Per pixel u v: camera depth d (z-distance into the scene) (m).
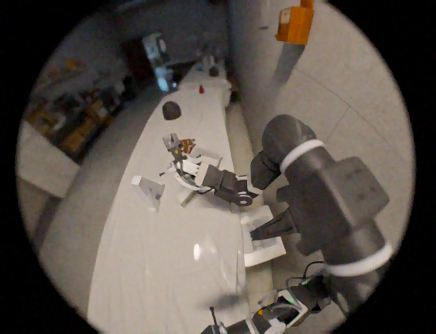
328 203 0.118
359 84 0.211
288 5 0.362
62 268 0.872
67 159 1.599
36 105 1.131
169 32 3.204
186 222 0.577
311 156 0.170
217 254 0.479
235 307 0.329
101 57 2.490
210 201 0.632
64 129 1.893
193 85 1.758
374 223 0.094
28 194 1.117
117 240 0.525
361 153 0.248
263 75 0.997
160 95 3.506
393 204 0.151
